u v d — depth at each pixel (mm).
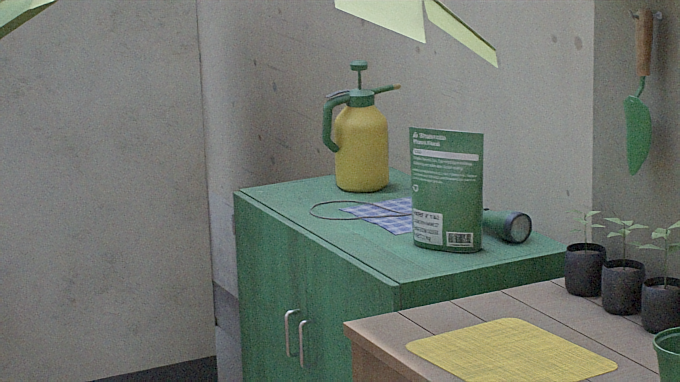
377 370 2730
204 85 4944
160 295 3904
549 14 3098
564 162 3129
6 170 3649
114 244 3816
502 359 2613
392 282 2942
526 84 3215
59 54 3642
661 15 2713
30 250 3722
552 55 3111
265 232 3463
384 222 3315
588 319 2790
